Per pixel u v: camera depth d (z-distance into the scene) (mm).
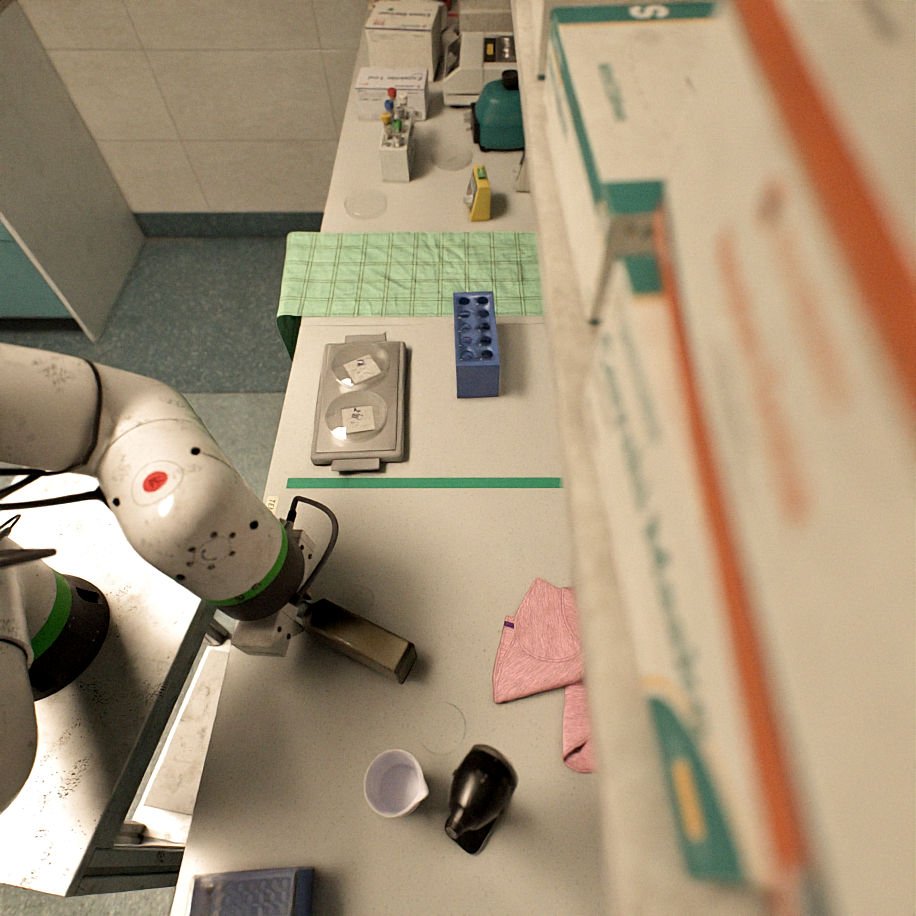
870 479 89
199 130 2254
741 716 129
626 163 288
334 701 688
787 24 151
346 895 588
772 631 117
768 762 117
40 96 2015
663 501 184
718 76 165
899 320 92
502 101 1258
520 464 868
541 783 639
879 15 153
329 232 1181
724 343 149
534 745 660
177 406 558
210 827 621
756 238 133
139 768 687
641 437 202
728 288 148
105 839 645
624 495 225
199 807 631
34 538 813
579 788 636
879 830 84
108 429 516
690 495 163
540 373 967
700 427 163
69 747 668
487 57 1393
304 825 621
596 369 258
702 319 166
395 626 736
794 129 123
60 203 2097
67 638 686
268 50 2035
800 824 104
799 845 105
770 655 117
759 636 122
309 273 1108
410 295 1073
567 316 323
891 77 135
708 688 158
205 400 2112
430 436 898
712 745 158
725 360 148
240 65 2072
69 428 494
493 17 1500
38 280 2044
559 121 378
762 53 142
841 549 96
